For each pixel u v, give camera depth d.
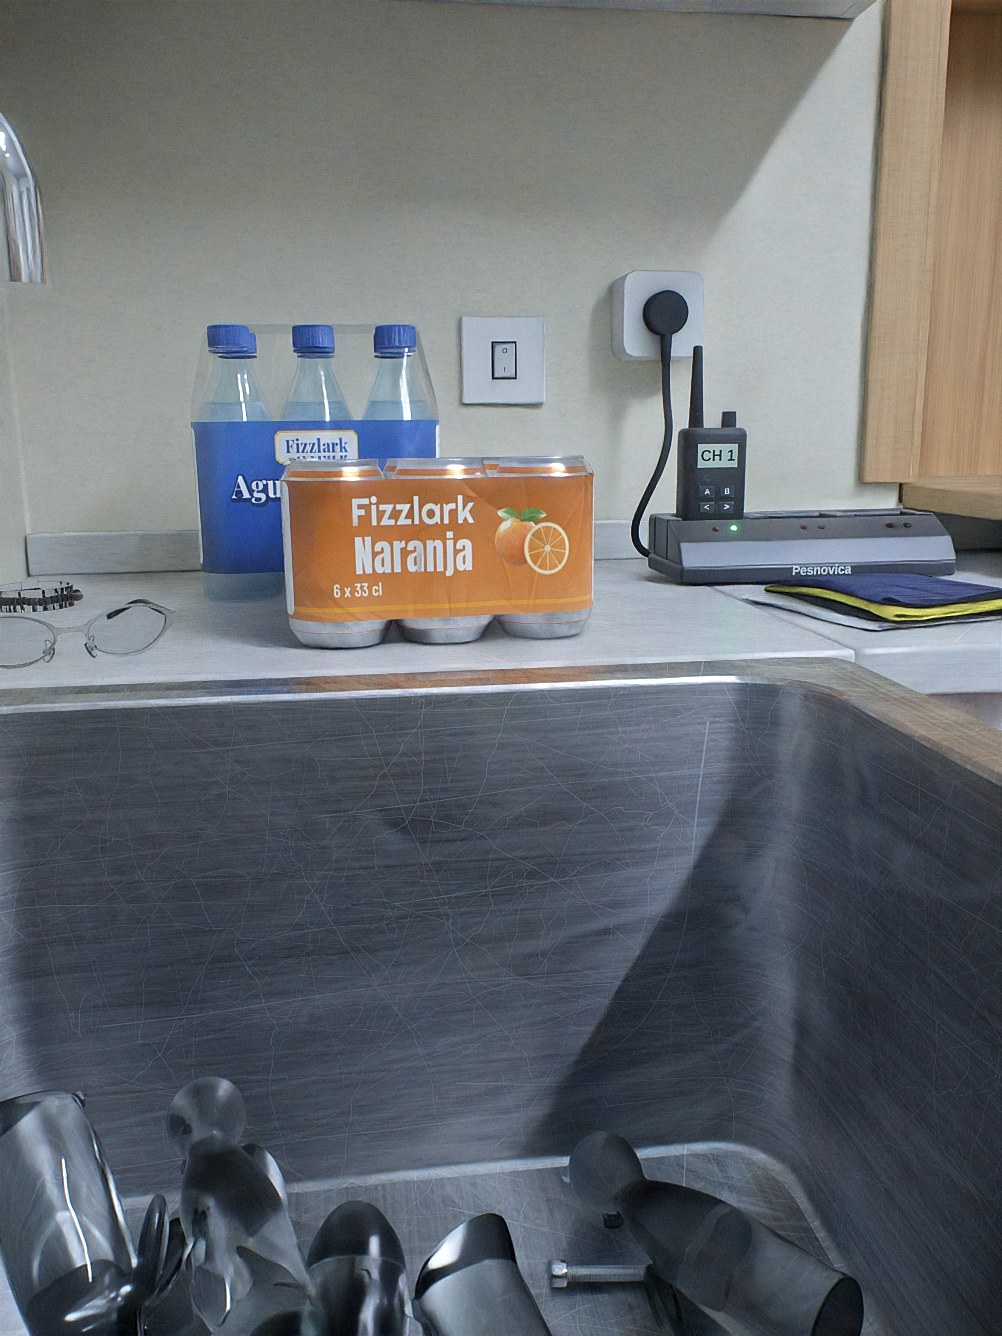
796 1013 0.609
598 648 0.679
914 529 0.970
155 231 1.024
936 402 1.320
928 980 0.477
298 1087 0.609
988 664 0.679
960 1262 0.451
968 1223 0.445
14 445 1.037
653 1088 0.638
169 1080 0.599
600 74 1.046
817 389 1.138
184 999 0.592
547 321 1.087
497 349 1.071
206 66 1.000
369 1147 0.621
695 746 0.606
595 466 1.124
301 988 0.600
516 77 1.036
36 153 0.997
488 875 0.603
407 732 0.583
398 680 0.600
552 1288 0.542
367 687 0.586
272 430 0.843
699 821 0.614
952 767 0.458
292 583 0.678
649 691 0.597
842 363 1.135
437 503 0.668
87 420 1.051
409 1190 0.613
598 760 0.600
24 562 1.054
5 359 1.020
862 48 1.072
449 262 1.064
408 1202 0.604
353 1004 0.605
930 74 1.072
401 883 0.597
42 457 1.052
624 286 1.042
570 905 0.612
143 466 1.066
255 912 0.589
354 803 0.586
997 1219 0.426
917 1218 0.485
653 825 0.610
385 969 0.604
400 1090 0.618
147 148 1.008
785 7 1.033
